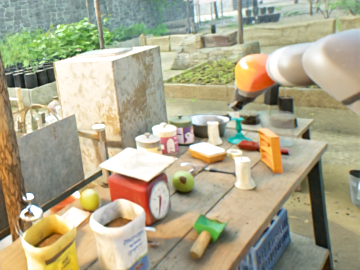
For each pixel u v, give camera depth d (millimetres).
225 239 1043
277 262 1561
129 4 14112
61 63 2070
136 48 2107
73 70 2001
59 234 967
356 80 830
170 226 1134
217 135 1672
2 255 1128
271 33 8349
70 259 895
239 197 1236
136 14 14451
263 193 1242
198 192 1302
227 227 1092
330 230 2130
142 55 1943
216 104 4725
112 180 1215
